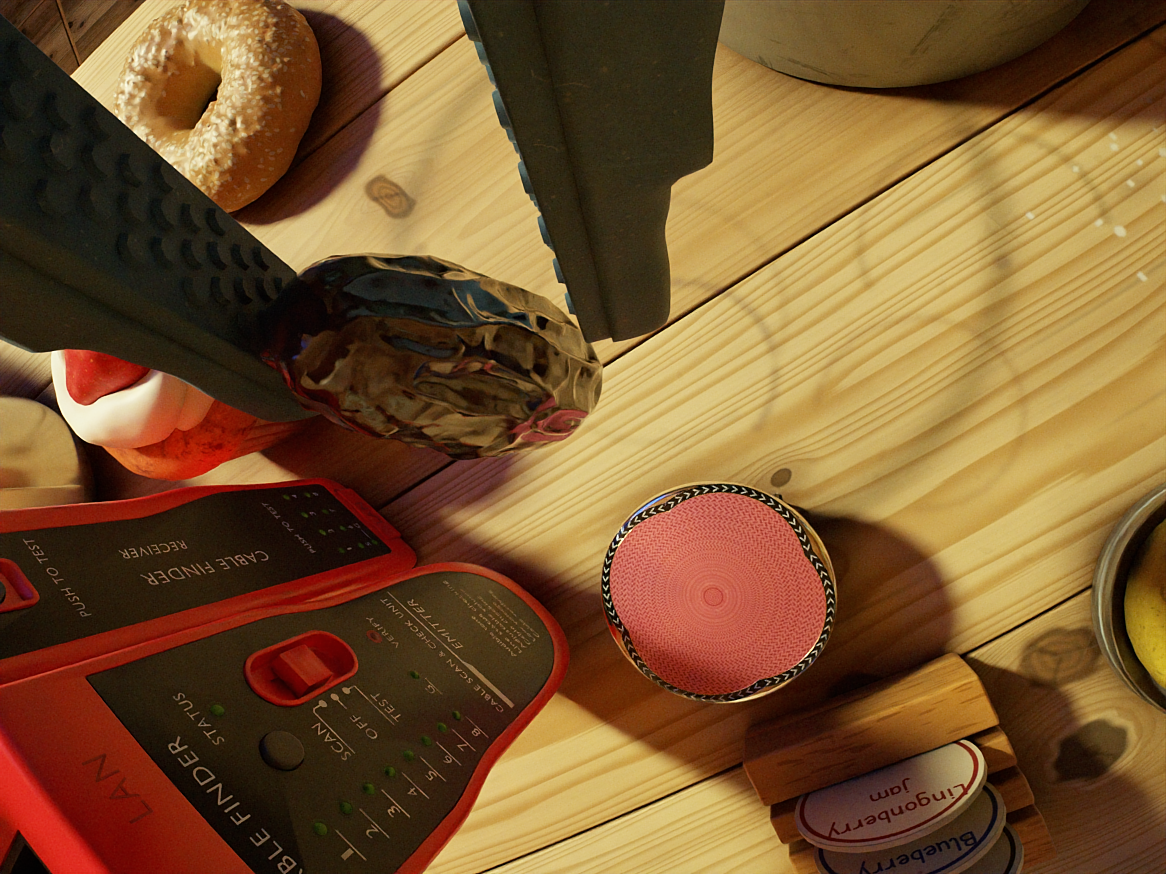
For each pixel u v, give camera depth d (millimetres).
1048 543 177
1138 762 169
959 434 183
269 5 217
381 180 229
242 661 104
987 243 181
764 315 197
